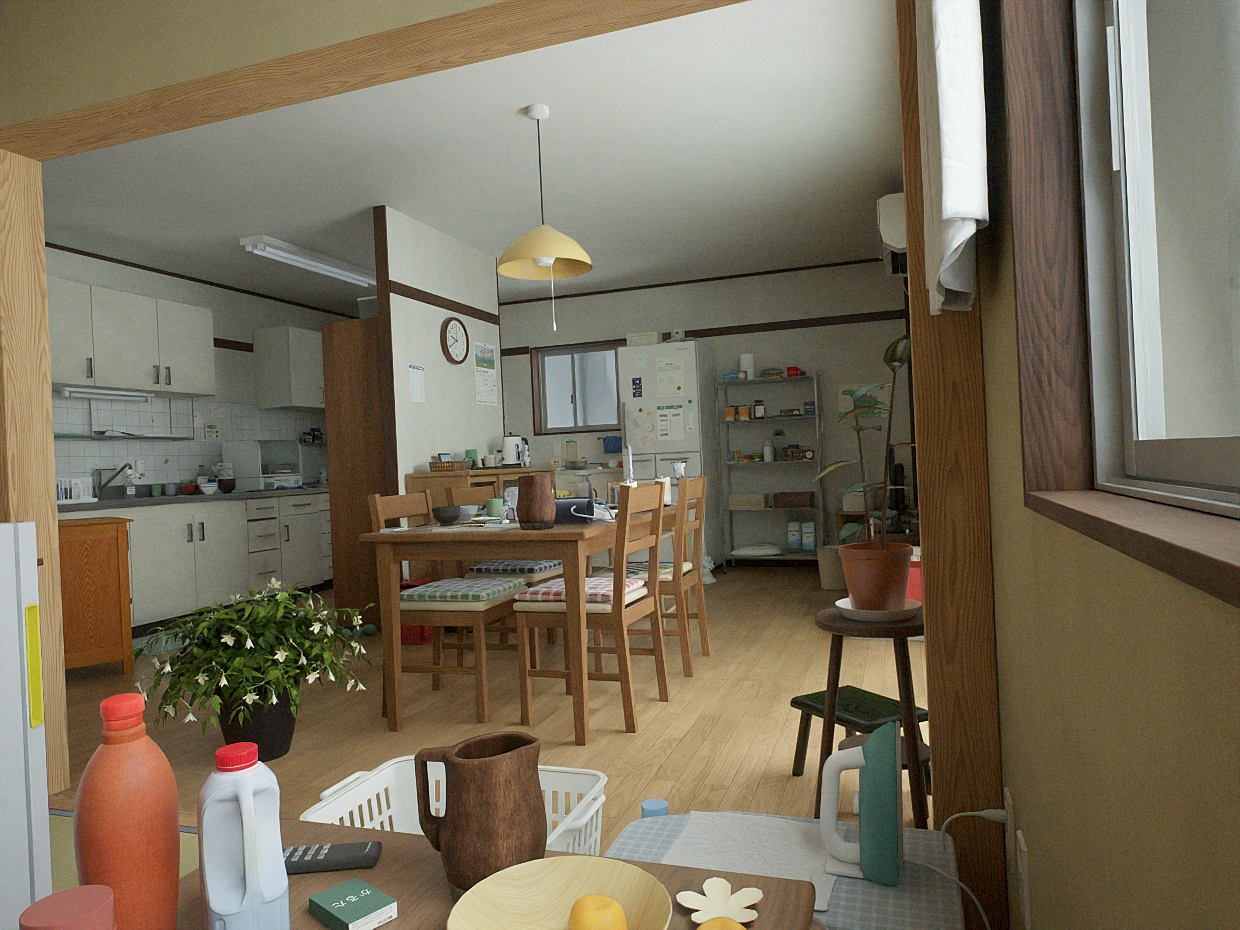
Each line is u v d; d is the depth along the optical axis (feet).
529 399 24.053
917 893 4.244
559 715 9.737
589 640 13.791
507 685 11.184
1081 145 3.148
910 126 5.064
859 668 11.222
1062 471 3.238
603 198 15.124
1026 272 3.269
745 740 8.586
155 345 17.171
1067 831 2.843
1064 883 2.952
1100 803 2.303
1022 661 3.811
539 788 3.286
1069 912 2.877
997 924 4.973
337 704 10.640
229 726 8.472
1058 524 2.746
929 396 5.052
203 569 17.203
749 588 18.444
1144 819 1.858
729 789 7.339
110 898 2.519
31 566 4.490
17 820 4.300
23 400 7.851
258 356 21.308
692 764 7.980
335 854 3.528
